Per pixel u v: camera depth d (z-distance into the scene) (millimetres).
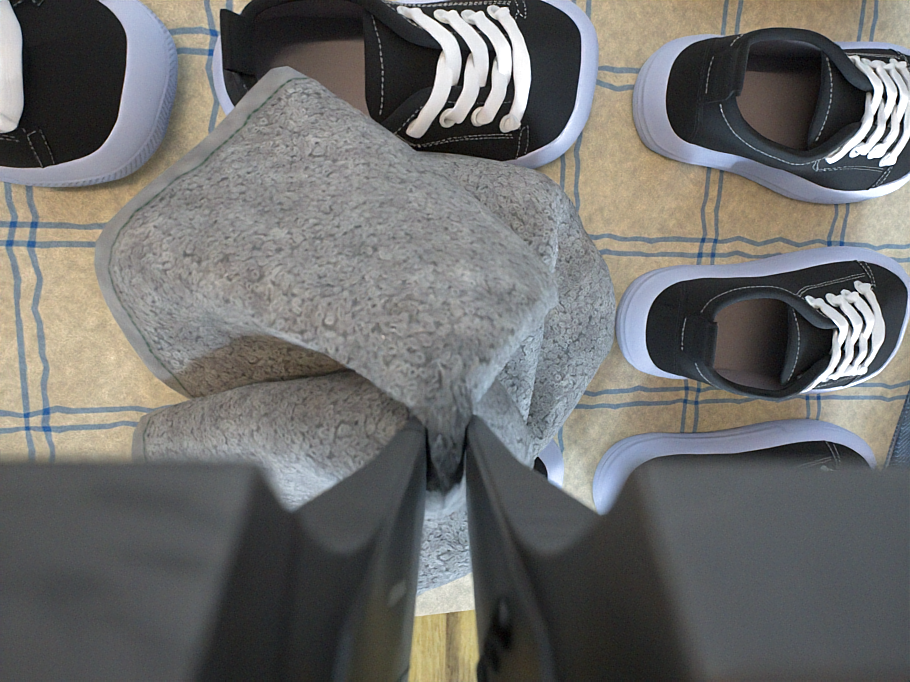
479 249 168
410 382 135
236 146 200
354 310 146
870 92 274
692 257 327
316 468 166
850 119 275
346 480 93
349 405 163
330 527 73
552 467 299
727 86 252
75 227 261
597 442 334
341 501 85
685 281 299
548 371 263
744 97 304
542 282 171
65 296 265
